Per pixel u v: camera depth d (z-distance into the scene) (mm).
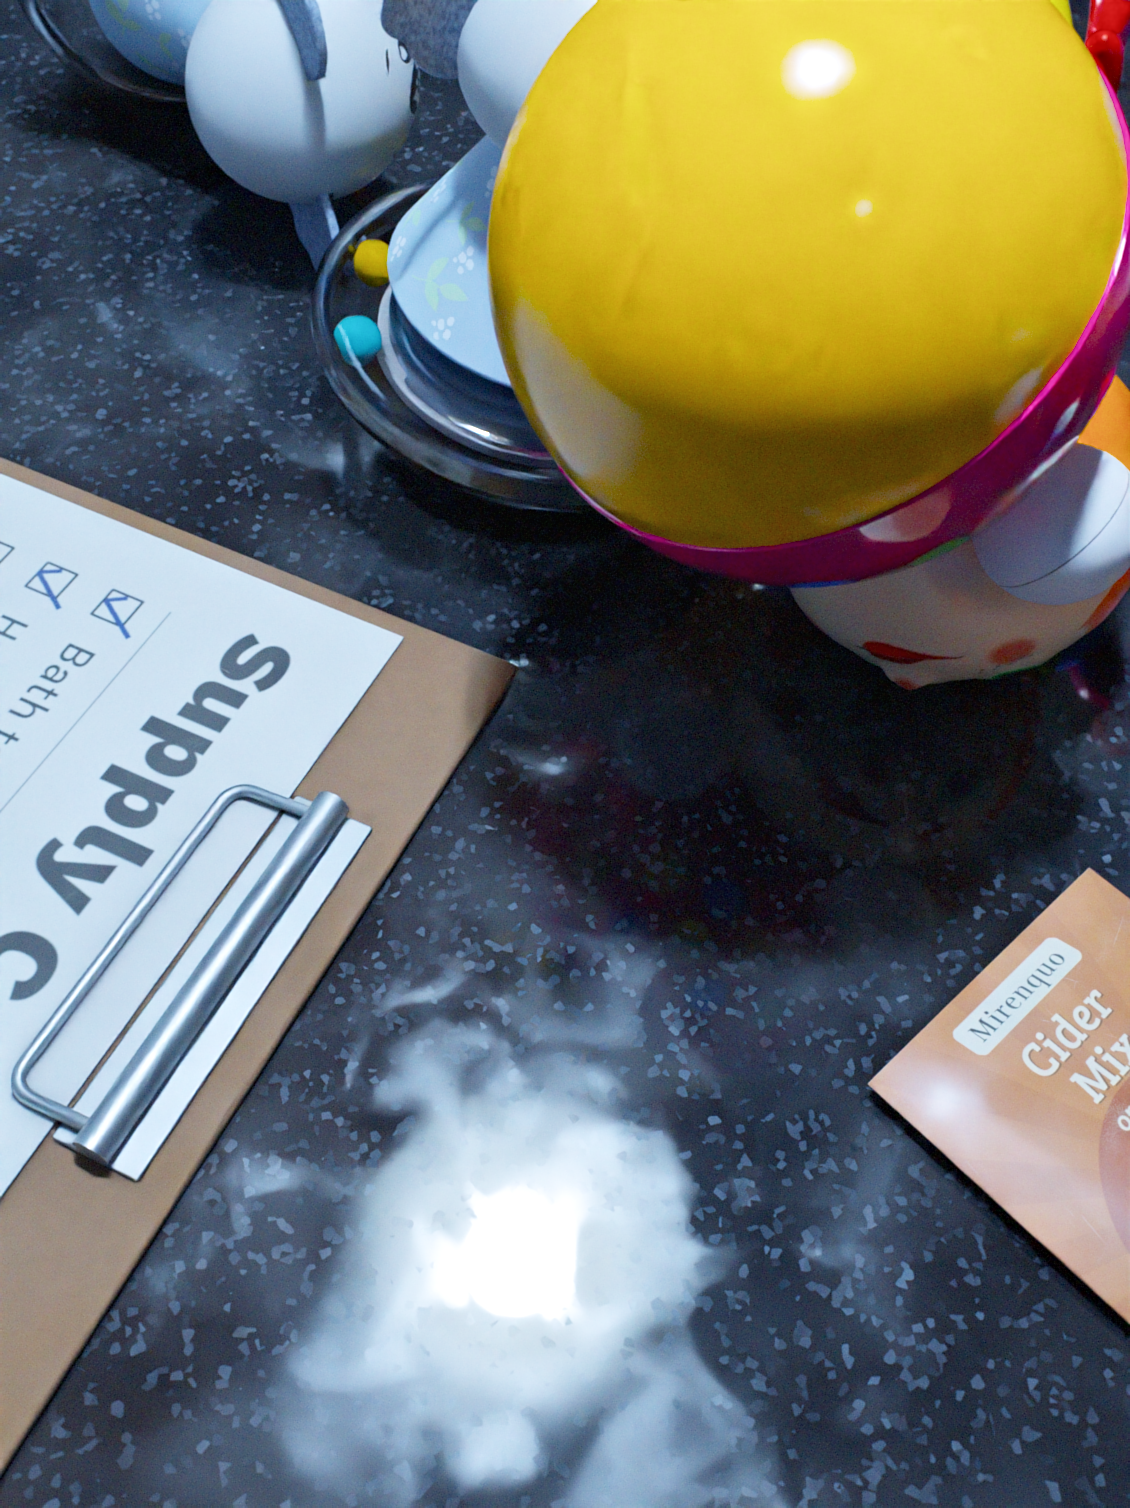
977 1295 319
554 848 378
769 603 428
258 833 372
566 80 263
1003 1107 335
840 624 379
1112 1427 305
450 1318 312
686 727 402
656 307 250
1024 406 262
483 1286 316
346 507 444
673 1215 326
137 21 480
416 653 409
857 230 238
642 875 375
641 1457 298
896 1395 307
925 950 365
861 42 239
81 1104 330
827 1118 340
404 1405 302
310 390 472
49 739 387
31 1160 325
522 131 273
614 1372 307
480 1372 306
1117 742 404
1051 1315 317
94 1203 320
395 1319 312
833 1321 315
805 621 425
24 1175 323
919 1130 334
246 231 517
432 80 573
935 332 246
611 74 254
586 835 381
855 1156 335
